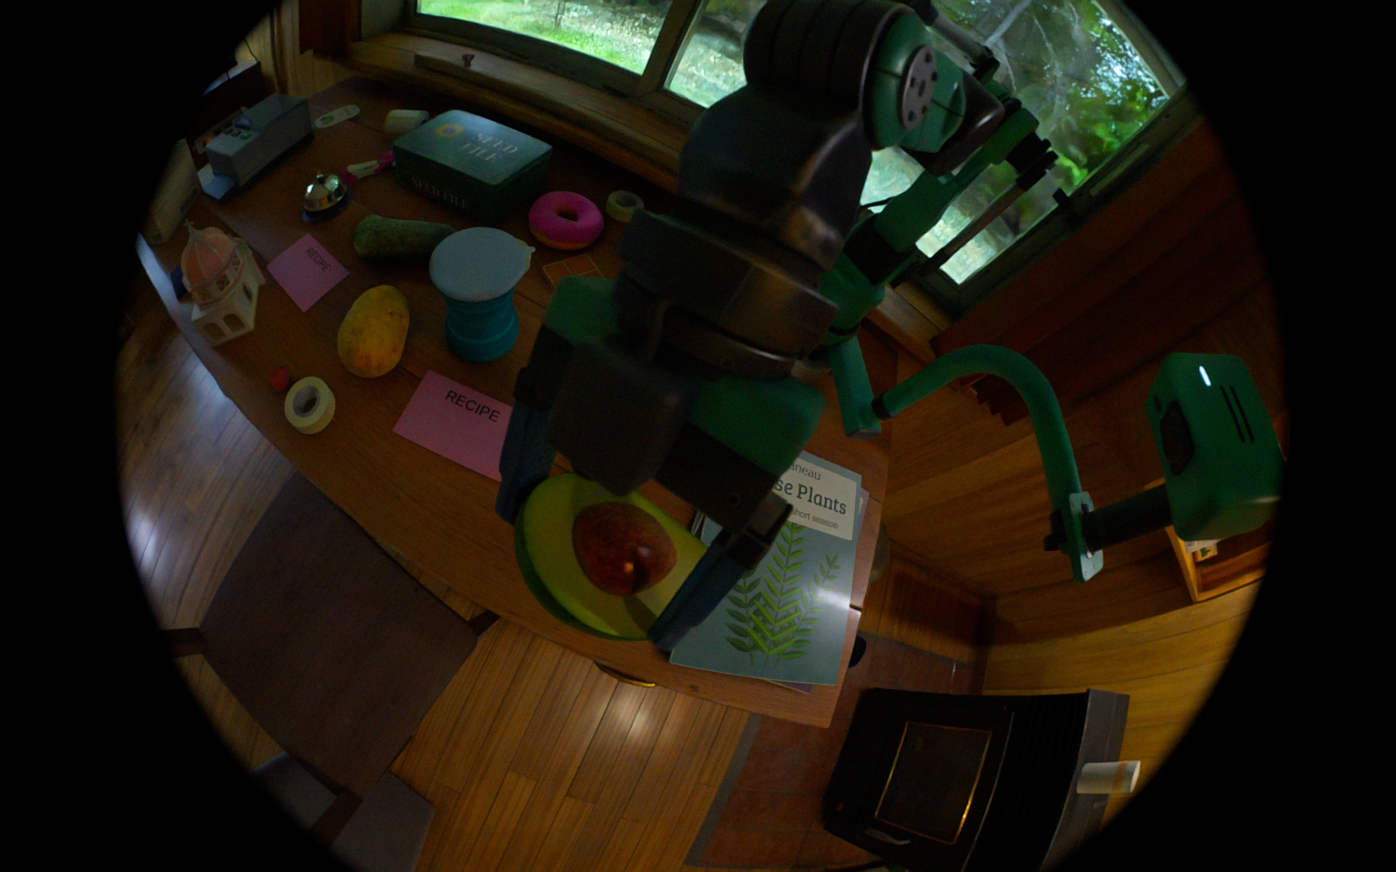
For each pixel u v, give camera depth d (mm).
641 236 82
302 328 313
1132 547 851
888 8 53
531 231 476
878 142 80
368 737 336
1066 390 517
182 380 604
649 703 905
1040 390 241
